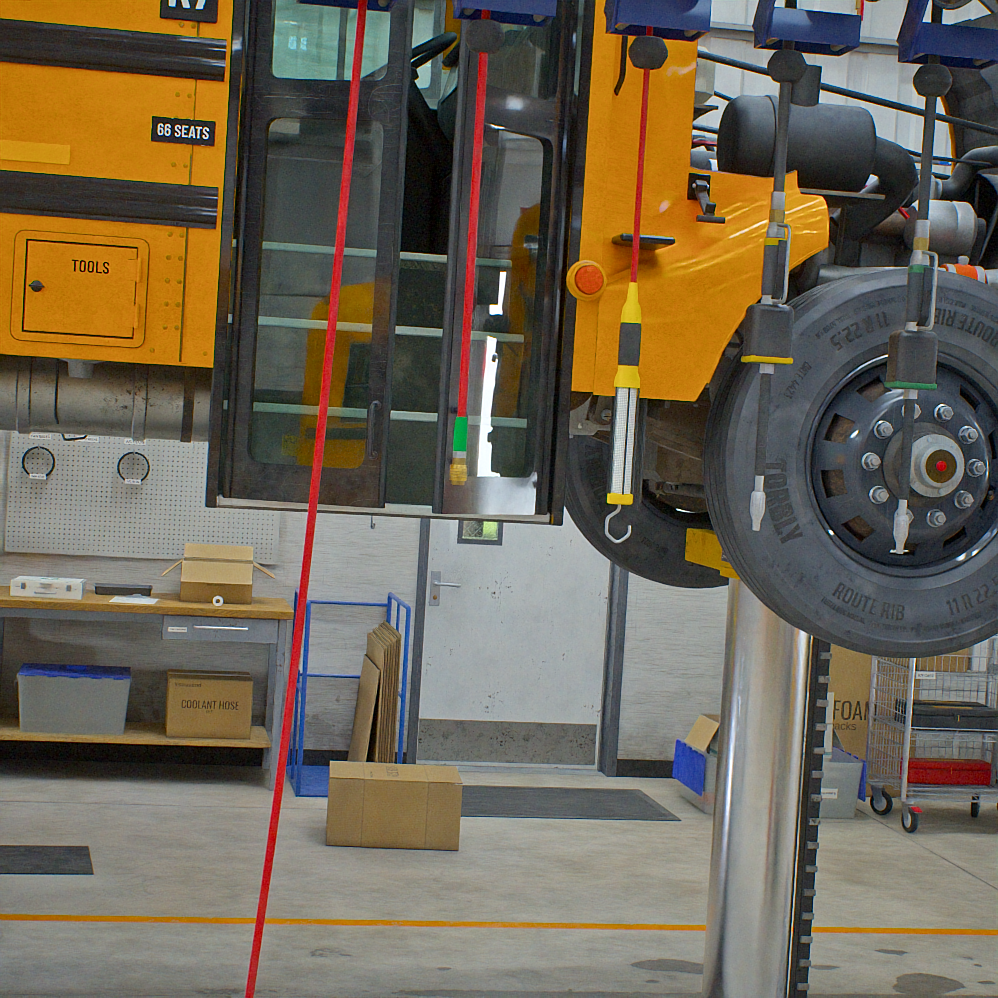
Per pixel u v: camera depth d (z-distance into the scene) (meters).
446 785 8.659
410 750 10.592
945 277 5.143
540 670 10.878
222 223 4.713
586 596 10.903
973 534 5.233
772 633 6.145
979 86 7.293
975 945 7.579
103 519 10.234
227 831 8.804
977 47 3.723
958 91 7.466
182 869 8.029
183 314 4.708
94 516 10.225
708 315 4.953
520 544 10.823
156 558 10.317
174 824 8.883
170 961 6.690
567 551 10.871
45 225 4.643
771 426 5.063
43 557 10.216
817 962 7.188
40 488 10.170
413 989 6.535
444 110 6.848
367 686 10.133
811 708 6.308
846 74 10.845
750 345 3.710
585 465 7.034
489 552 10.795
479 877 8.209
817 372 5.085
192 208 4.687
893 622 5.148
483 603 10.803
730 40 10.720
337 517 10.473
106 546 10.243
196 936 7.026
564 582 10.877
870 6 10.855
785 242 3.682
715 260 4.967
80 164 4.651
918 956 7.361
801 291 6.072
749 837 6.174
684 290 4.938
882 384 5.160
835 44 3.677
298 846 8.587
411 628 10.572
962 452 5.126
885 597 5.149
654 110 5.043
